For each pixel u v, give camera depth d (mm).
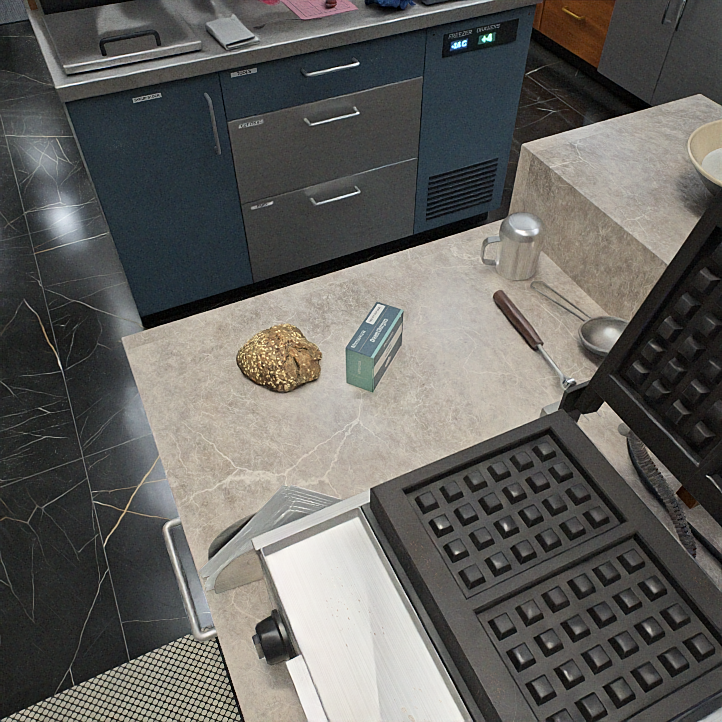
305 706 530
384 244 2631
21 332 2370
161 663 1616
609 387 644
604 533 588
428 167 2370
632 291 956
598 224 975
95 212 2841
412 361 960
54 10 1925
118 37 1710
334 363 959
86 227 2773
